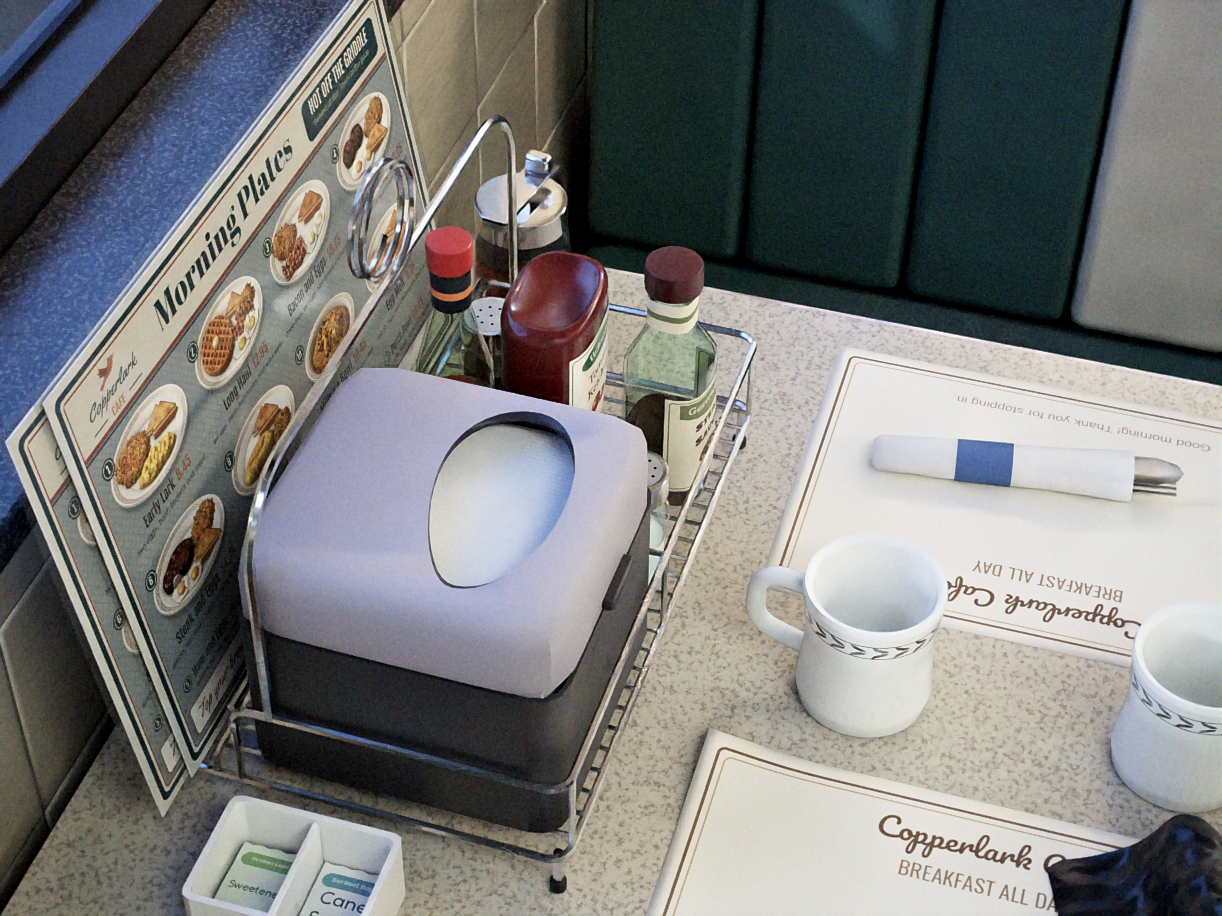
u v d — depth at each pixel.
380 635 1.116
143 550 1.143
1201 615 1.258
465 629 1.095
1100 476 1.435
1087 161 1.926
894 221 2.017
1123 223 1.949
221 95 1.423
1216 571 1.406
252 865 1.204
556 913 1.205
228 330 1.207
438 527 1.168
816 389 1.532
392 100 1.379
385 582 1.107
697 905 1.209
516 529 1.168
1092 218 1.960
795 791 1.269
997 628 1.366
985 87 1.906
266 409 1.257
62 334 1.242
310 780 1.270
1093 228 1.964
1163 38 1.832
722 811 1.257
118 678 1.137
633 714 1.311
